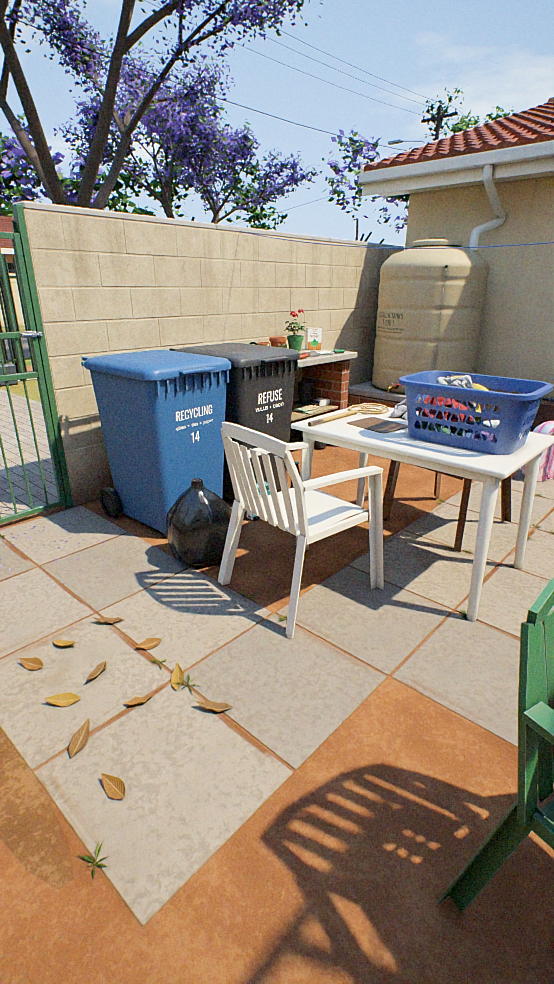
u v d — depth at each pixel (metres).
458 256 4.331
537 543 2.899
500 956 1.108
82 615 2.246
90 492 3.420
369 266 5.106
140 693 1.816
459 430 2.298
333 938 1.137
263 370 3.072
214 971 1.082
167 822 1.379
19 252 2.722
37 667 1.932
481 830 1.366
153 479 2.787
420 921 1.169
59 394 3.086
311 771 1.530
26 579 2.520
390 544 2.879
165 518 2.867
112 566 2.640
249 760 1.561
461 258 4.327
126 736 1.642
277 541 2.915
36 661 1.951
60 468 3.225
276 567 2.644
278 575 2.571
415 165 4.645
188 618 2.228
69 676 1.893
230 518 2.386
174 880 1.244
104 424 2.949
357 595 2.401
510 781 1.502
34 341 2.899
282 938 1.137
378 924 1.163
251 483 2.116
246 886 1.235
